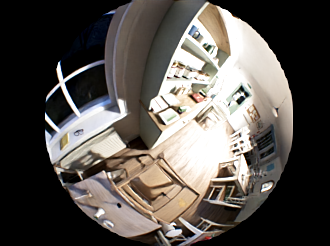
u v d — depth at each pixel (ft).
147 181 1.638
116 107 1.816
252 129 6.948
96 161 1.783
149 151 3.909
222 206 2.061
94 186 0.539
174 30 0.437
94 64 0.563
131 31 0.354
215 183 3.744
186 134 5.531
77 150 0.790
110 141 1.797
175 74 1.322
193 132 5.908
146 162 3.494
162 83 1.101
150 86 1.356
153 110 1.816
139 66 1.127
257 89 4.359
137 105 2.118
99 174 0.832
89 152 1.164
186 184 1.390
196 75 1.867
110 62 0.808
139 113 2.535
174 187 3.097
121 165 2.850
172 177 1.514
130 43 0.551
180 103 2.528
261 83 2.921
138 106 2.191
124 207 0.577
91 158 1.404
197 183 3.535
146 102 1.749
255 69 2.358
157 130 1.931
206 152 5.234
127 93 1.495
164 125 1.789
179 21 0.285
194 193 1.292
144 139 3.587
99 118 1.417
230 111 9.761
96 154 1.533
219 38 0.757
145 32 0.514
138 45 0.704
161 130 1.689
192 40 0.564
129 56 0.803
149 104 1.676
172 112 2.042
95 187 0.540
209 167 4.513
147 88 1.464
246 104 6.960
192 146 5.116
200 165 4.416
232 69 6.382
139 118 2.802
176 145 4.731
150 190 1.482
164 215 0.699
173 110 2.102
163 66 0.911
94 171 1.815
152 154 3.873
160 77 1.060
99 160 1.957
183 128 5.752
